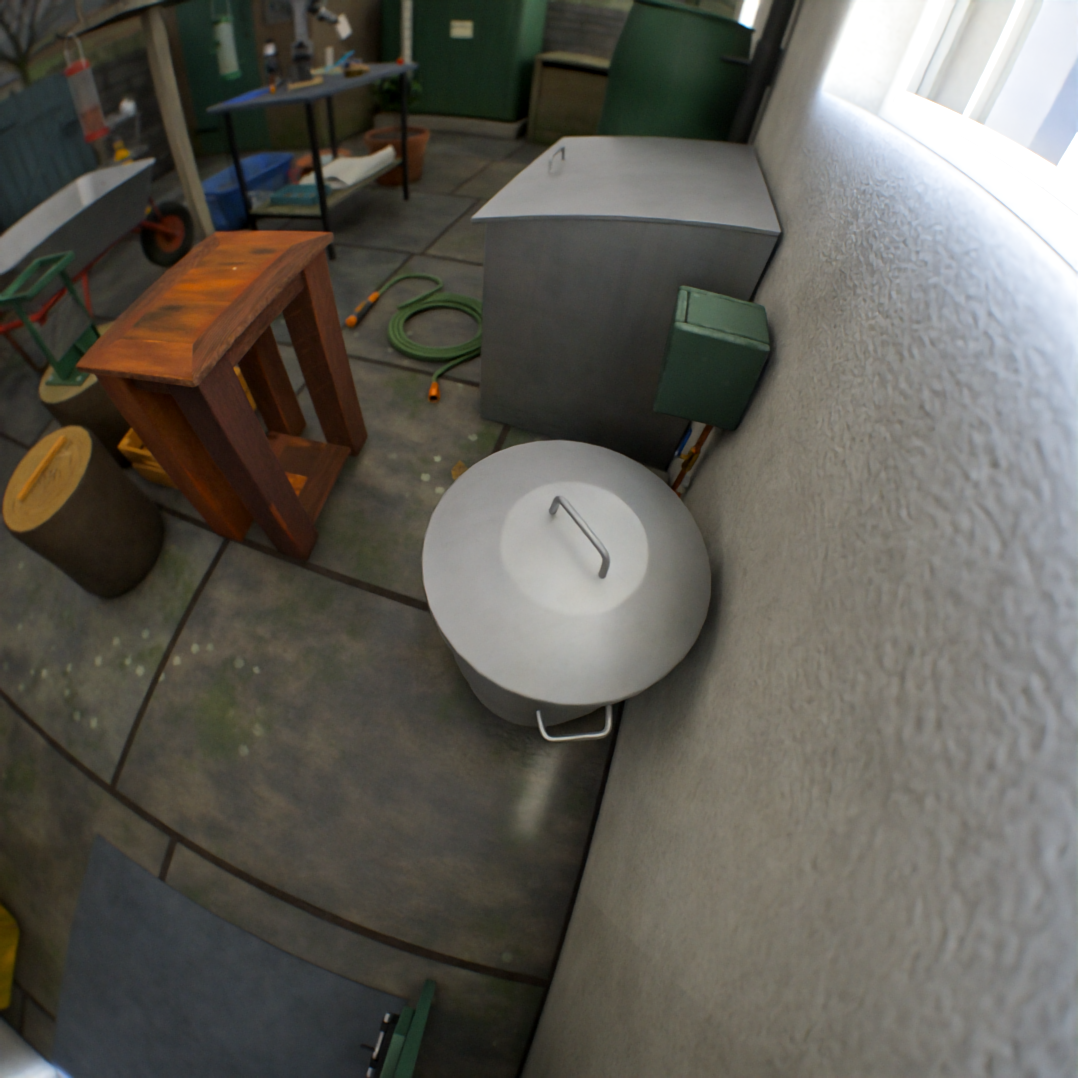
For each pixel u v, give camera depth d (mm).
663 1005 346
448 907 787
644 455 1368
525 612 569
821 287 535
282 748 895
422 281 1749
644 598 596
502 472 681
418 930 753
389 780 902
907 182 328
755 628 518
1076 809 104
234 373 672
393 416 1376
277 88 1253
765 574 535
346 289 1686
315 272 807
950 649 222
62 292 1056
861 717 286
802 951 228
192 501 965
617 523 638
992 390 222
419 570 1147
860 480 376
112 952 551
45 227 1075
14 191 1334
